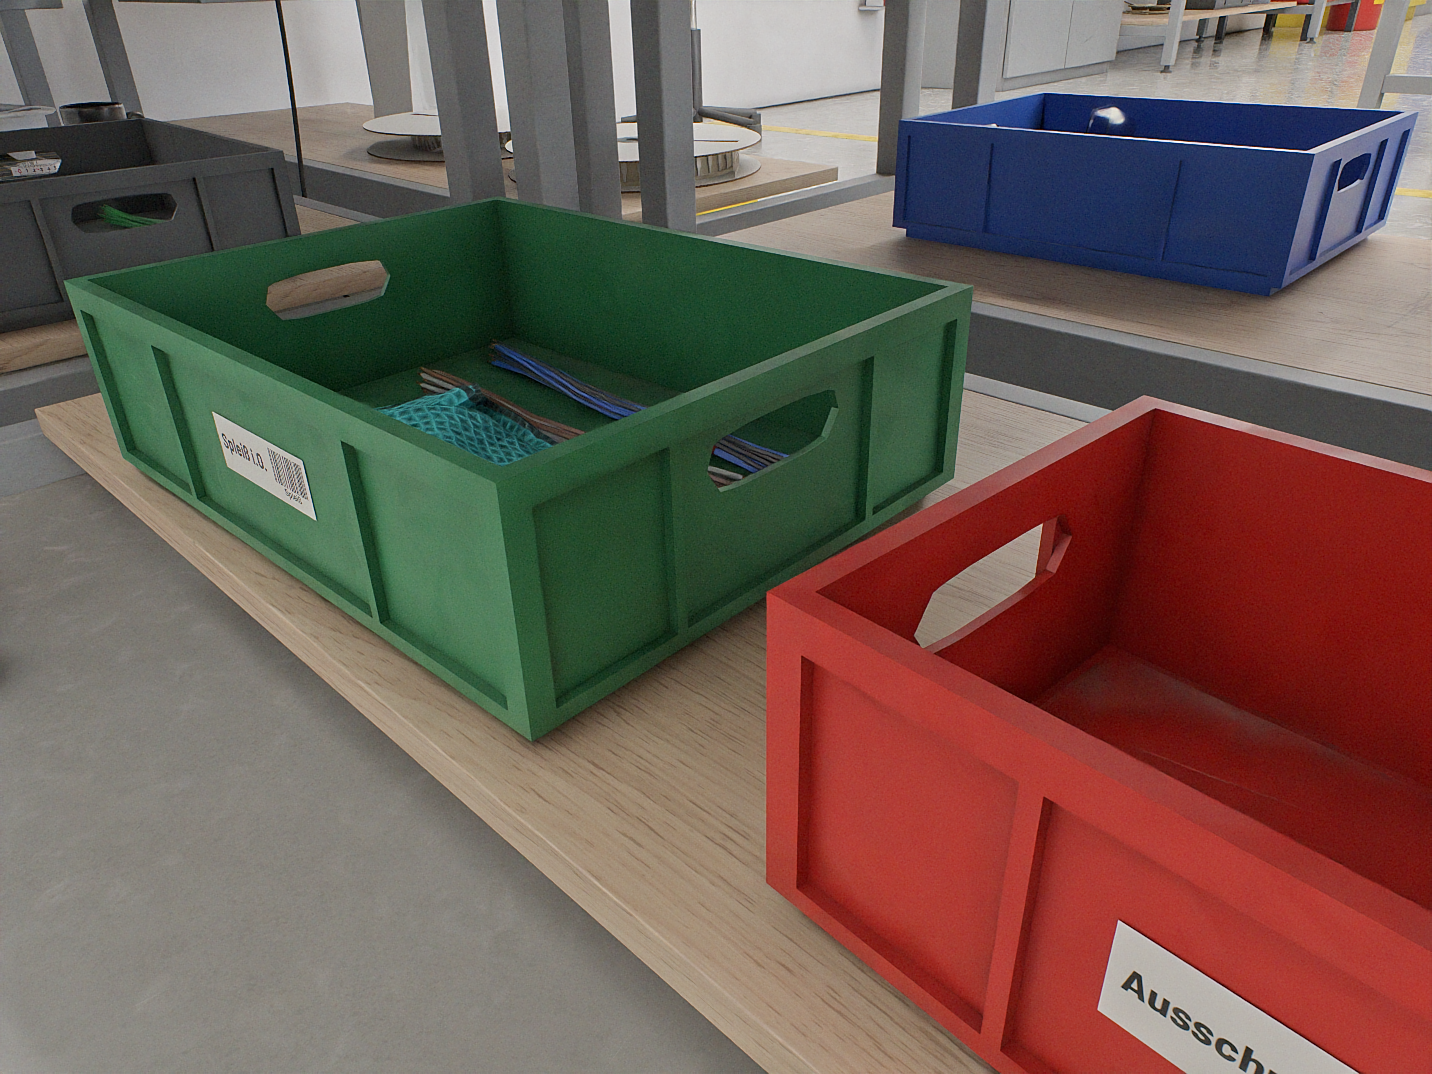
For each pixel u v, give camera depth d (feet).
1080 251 3.252
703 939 1.055
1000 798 0.792
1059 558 1.214
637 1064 1.642
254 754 2.322
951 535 1.021
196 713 2.458
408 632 1.450
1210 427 1.196
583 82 3.682
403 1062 1.657
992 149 3.346
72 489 3.564
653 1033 1.689
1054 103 4.092
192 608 2.869
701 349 2.188
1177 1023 0.734
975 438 2.139
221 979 1.804
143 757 2.324
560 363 2.468
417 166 5.350
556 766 1.289
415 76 6.470
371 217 4.252
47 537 3.260
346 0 8.696
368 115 7.334
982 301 2.992
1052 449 1.142
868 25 13.342
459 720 1.374
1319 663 1.196
